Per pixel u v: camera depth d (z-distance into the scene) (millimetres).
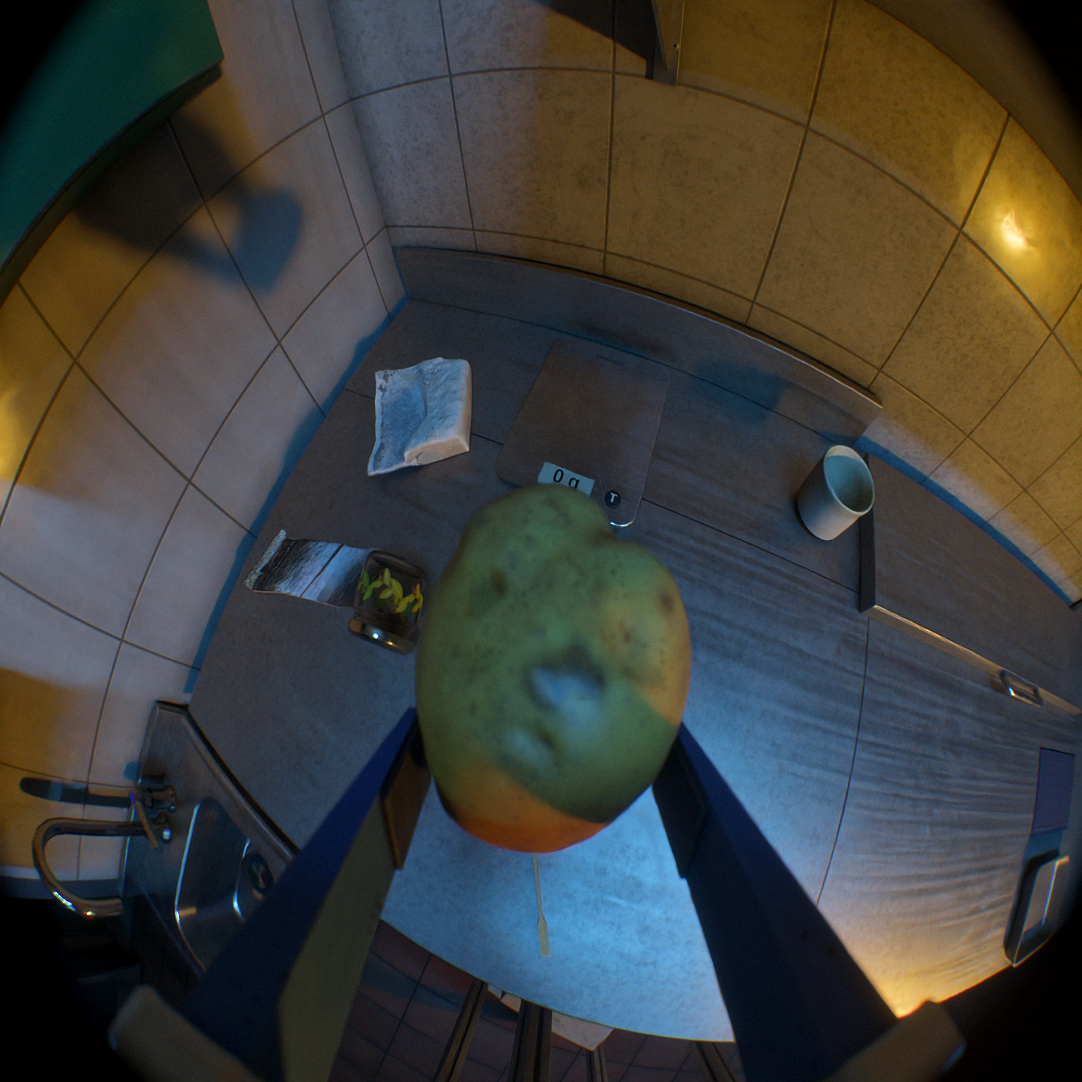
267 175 283
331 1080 428
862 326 316
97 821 144
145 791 229
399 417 468
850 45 119
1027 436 211
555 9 208
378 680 348
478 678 65
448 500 428
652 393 455
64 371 134
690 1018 181
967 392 261
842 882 217
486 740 63
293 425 473
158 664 296
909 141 145
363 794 61
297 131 288
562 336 530
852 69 135
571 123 308
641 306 443
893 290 261
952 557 317
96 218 116
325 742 320
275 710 331
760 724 308
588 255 438
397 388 483
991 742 220
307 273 406
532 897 258
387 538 413
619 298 449
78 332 139
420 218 477
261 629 370
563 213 403
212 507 364
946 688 276
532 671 63
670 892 250
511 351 522
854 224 243
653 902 248
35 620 121
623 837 278
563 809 62
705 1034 168
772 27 148
